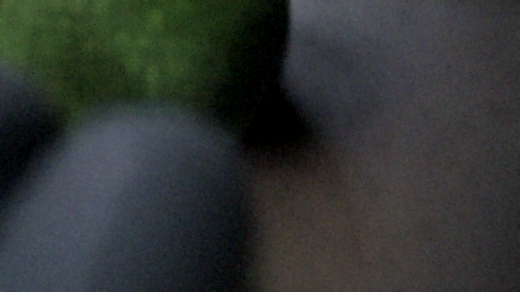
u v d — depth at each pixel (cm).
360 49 10.4
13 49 8.2
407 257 9.3
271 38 8.3
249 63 8.0
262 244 11.7
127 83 7.5
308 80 11.2
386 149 9.8
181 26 7.2
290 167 11.4
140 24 7.1
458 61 9.0
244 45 7.8
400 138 9.6
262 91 8.9
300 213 11.1
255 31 7.9
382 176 9.8
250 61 8.0
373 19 10.3
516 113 8.3
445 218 8.9
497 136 8.4
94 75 7.5
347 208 10.3
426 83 9.4
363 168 10.1
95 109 7.9
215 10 7.4
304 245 10.9
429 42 9.4
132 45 7.2
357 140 10.3
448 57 9.1
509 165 8.3
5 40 8.4
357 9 10.5
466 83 8.9
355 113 10.3
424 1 9.6
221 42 7.5
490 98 8.6
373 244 9.8
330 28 11.0
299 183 11.2
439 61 9.2
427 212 9.1
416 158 9.4
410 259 9.3
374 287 9.7
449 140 9.0
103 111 7.9
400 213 9.5
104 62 7.3
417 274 9.2
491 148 8.5
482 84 8.7
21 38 8.0
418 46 9.5
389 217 9.6
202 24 7.3
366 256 9.9
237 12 7.6
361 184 10.1
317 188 10.8
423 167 9.3
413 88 9.5
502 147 8.4
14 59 8.3
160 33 7.2
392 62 9.9
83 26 7.3
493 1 8.7
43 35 7.6
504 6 8.6
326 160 10.7
